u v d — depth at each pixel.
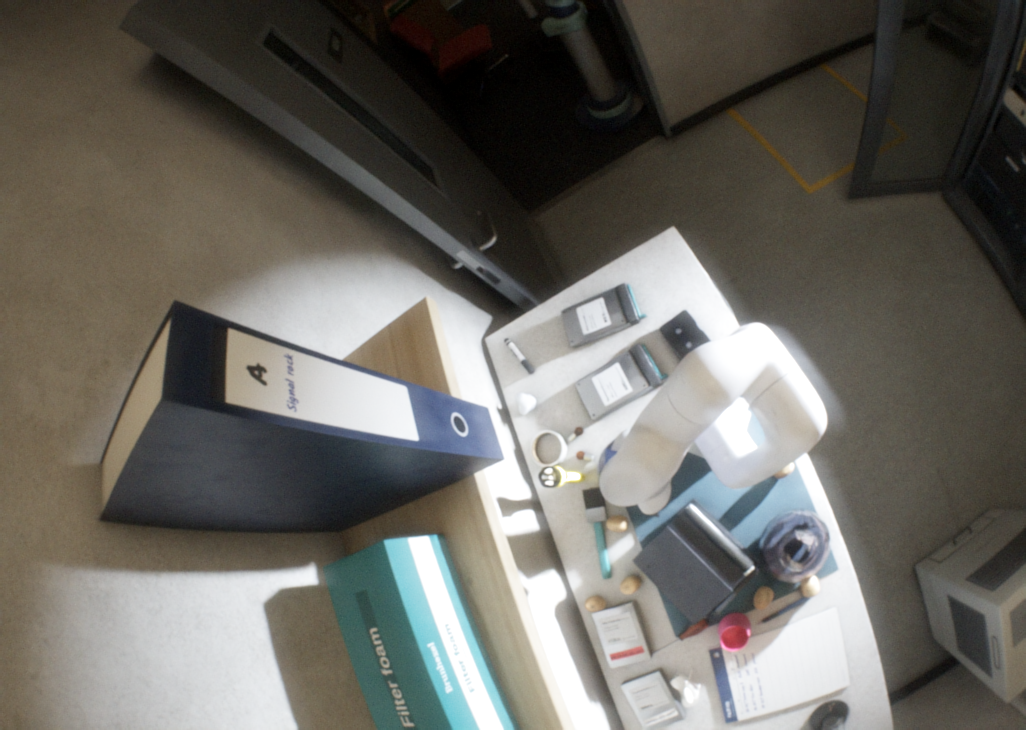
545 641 0.753
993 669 0.418
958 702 0.569
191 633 0.262
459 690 0.307
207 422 0.177
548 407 1.077
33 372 0.212
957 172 1.088
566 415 1.048
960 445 1.101
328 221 0.826
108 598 0.204
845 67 1.663
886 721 0.456
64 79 0.256
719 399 0.422
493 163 2.742
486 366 1.195
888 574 1.139
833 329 1.515
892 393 1.323
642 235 2.069
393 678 0.310
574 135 2.468
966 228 1.214
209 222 0.517
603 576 0.885
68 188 0.282
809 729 0.550
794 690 0.604
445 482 0.424
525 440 1.084
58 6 0.196
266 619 0.345
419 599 0.343
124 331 0.336
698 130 2.057
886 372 1.355
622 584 0.829
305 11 0.846
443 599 0.368
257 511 0.327
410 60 2.604
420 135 1.218
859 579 1.201
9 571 0.120
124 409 0.216
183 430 0.174
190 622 0.268
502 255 1.342
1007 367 1.018
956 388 1.160
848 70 1.651
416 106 1.372
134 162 0.396
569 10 1.654
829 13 1.412
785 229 1.712
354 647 0.339
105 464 0.247
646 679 0.751
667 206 2.041
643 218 2.090
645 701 0.733
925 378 1.252
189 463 0.206
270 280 0.601
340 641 0.407
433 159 1.208
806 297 1.604
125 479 0.192
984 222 1.091
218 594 0.313
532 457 1.035
